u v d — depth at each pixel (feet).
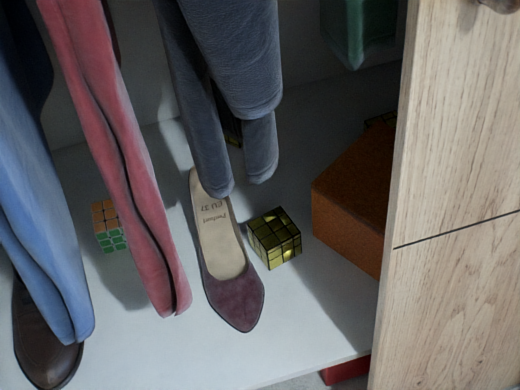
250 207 3.697
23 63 3.039
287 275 3.454
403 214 2.131
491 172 2.093
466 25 1.583
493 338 3.211
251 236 3.453
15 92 2.508
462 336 3.067
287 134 3.963
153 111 4.015
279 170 3.823
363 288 3.387
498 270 2.644
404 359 3.073
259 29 1.599
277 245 3.338
